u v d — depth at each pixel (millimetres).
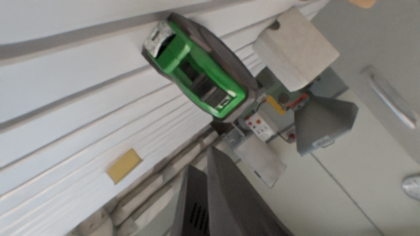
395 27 656
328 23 745
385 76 719
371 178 2614
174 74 152
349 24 714
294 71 358
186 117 504
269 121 2330
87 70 133
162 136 479
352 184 2775
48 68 110
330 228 3232
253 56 482
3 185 170
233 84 152
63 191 294
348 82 788
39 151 171
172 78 156
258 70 758
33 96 118
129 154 363
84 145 221
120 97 192
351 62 757
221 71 149
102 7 104
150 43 149
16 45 97
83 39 114
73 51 113
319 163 2874
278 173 2828
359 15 689
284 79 386
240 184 105
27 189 206
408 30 645
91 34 118
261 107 3015
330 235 3284
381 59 706
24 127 133
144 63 175
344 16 712
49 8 86
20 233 307
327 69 2394
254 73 745
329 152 2768
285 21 358
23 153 154
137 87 200
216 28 219
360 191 2755
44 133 153
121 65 155
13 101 111
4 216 221
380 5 653
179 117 442
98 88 161
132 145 365
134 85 193
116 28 128
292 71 358
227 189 96
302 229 3532
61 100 146
